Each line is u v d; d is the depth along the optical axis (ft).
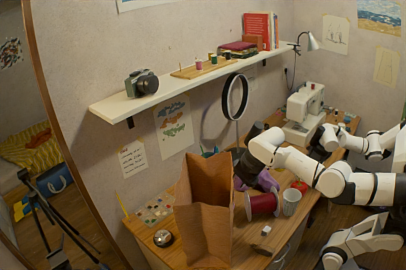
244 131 5.372
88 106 2.690
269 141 2.447
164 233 3.078
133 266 4.091
